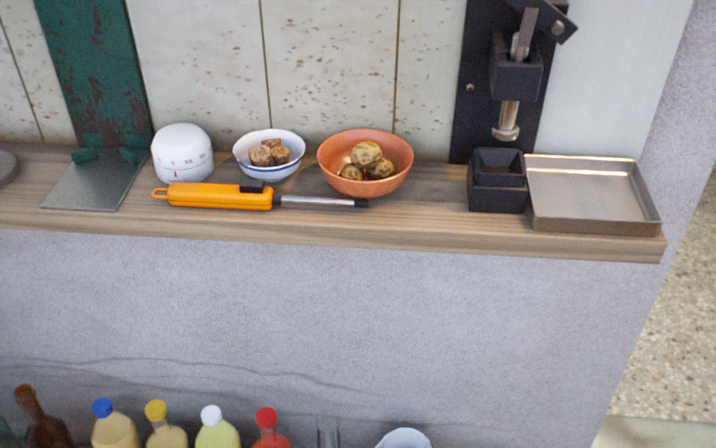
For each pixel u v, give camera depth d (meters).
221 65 0.759
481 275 0.973
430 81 0.752
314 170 0.804
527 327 1.038
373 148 0.733
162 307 1.076
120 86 0.779
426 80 0.751
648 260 0.719
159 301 1.067
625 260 0.722
